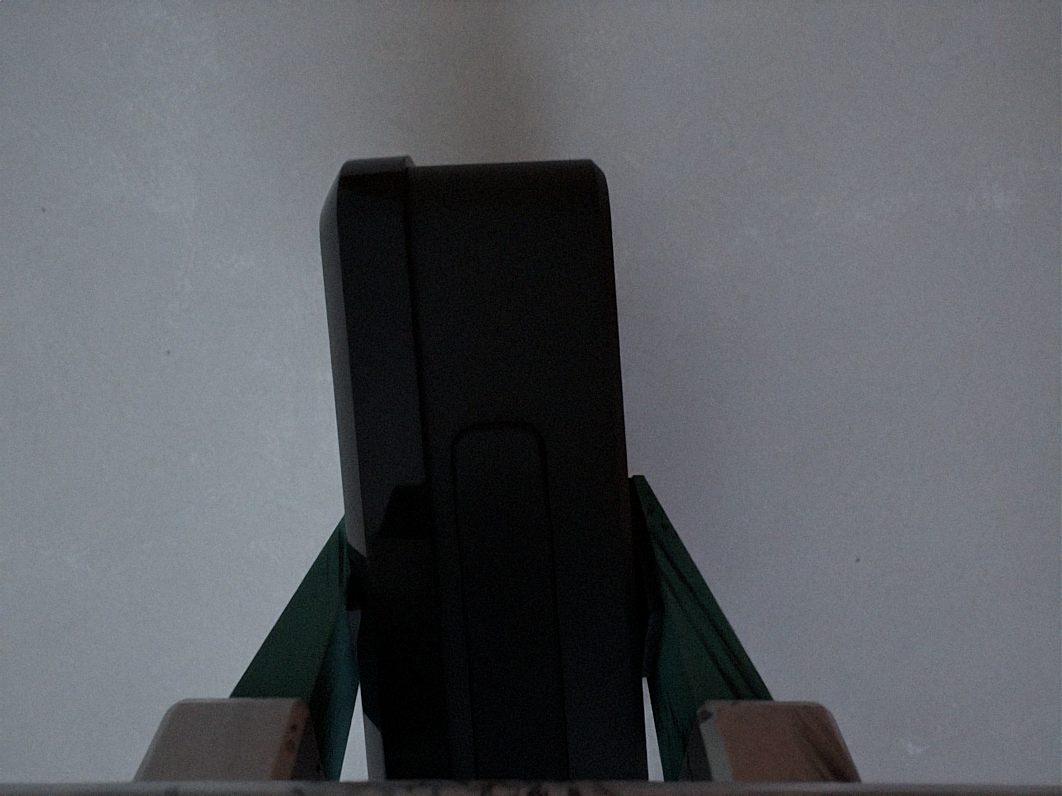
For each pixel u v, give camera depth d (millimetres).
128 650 176
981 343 172
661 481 174
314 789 54
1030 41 168
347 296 92
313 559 175
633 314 172
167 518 174
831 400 173
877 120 169
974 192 170
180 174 169
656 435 173
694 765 78
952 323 172
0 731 177
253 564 175
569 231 94
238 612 175
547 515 96
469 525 95
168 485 173
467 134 169
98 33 167
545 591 96
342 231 92
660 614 99
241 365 172
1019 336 172
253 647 176
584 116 169
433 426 95
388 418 93
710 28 168
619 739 98
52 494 173
